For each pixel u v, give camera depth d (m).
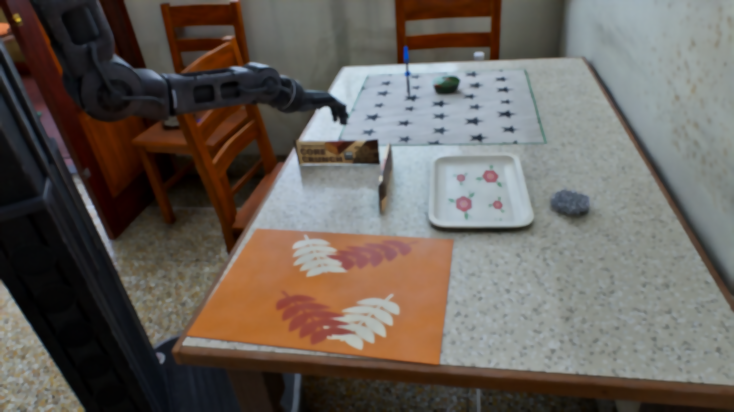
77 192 0.998
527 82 1.400
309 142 1.088
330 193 1.012
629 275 0.736
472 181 0.988
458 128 1.200
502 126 1.186
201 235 2.268
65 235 0.809
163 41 2.372
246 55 2.197
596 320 0.672
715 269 0.771
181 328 1.791
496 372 0.620
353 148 1.075
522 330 0.670
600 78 1.429
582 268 0.758
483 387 0.631
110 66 0.683
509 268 0.774
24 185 0.738
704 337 0.632
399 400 1.459
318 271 0.810
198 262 2.103
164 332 1.783
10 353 1.772
